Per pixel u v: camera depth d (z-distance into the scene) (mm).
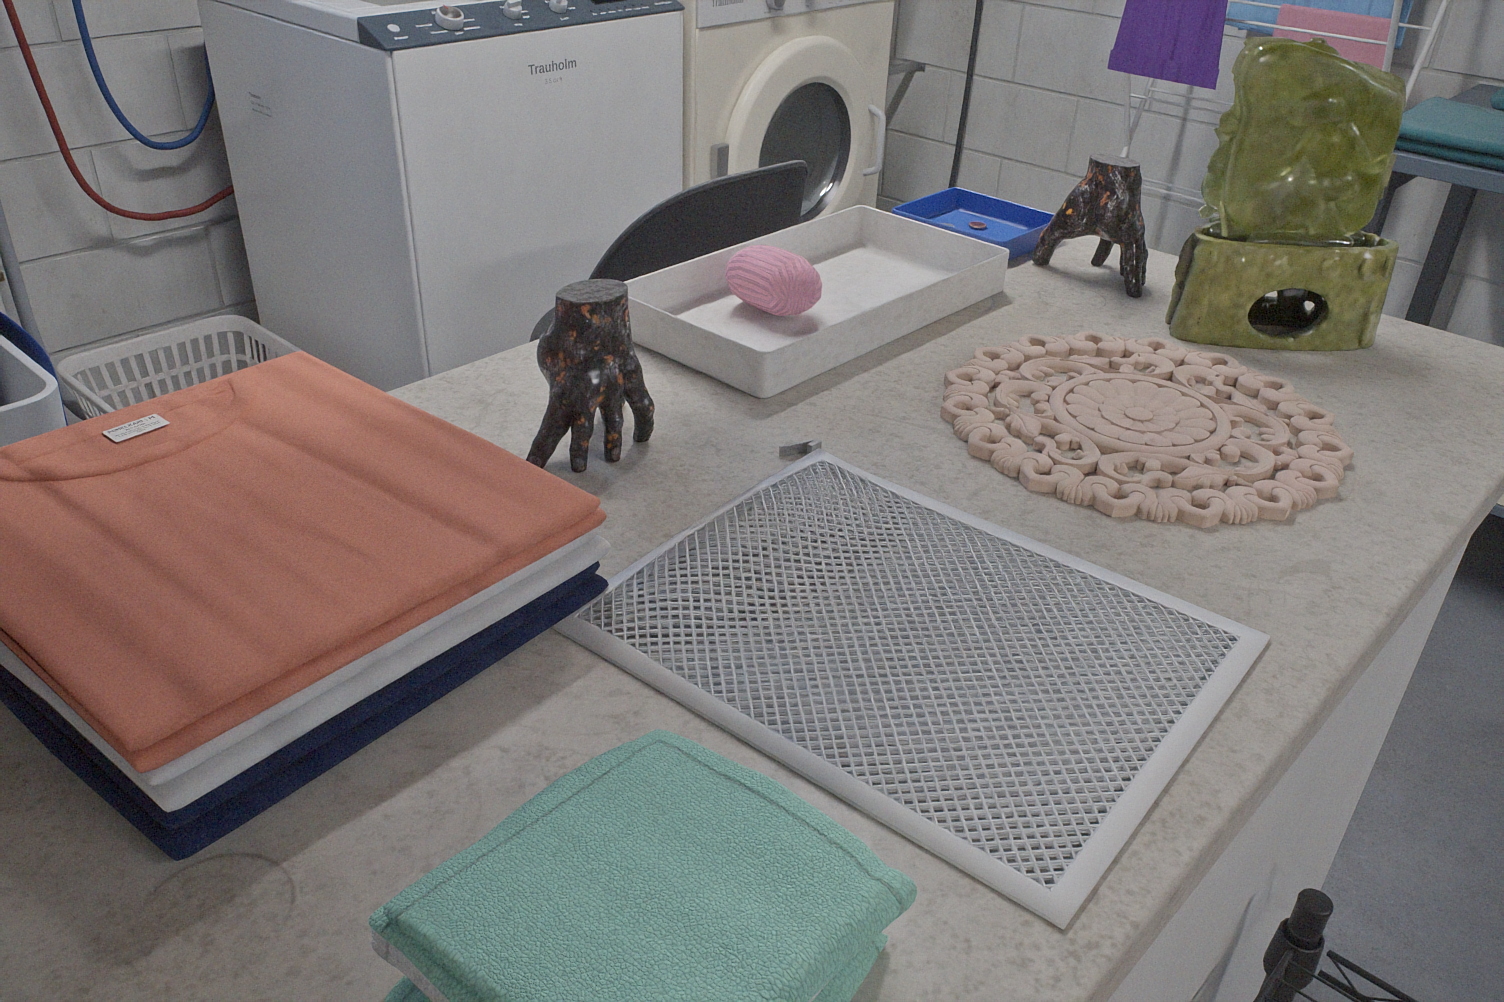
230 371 2845
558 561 650
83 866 509
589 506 641
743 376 908
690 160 2564
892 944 489
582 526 643
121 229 2537
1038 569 718
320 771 550
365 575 576
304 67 2145
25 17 2260
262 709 518
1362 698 977
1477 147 1910
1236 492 793
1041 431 876
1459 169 1936
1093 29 3033
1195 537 762
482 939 410
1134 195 1094
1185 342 1029
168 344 2516
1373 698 1032
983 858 525
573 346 777
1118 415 892
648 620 666
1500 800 1828
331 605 555
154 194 2559
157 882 503
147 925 484
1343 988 921
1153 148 3040
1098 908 508
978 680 633
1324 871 1309
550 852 447
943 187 3519
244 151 2432
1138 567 731
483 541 605
